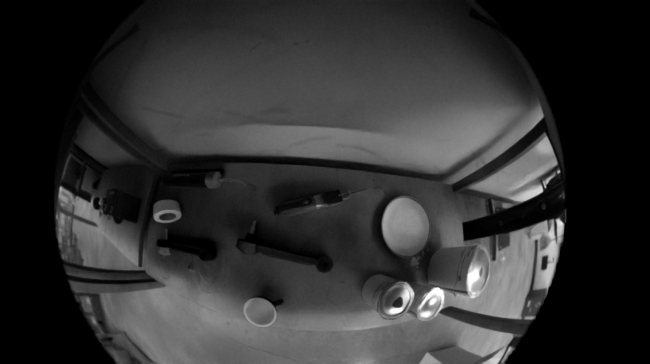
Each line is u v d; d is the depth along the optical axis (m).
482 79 0.115
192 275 0.391
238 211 0.470
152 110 0.276
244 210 0.472
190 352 0.379
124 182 0.507
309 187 0.499
